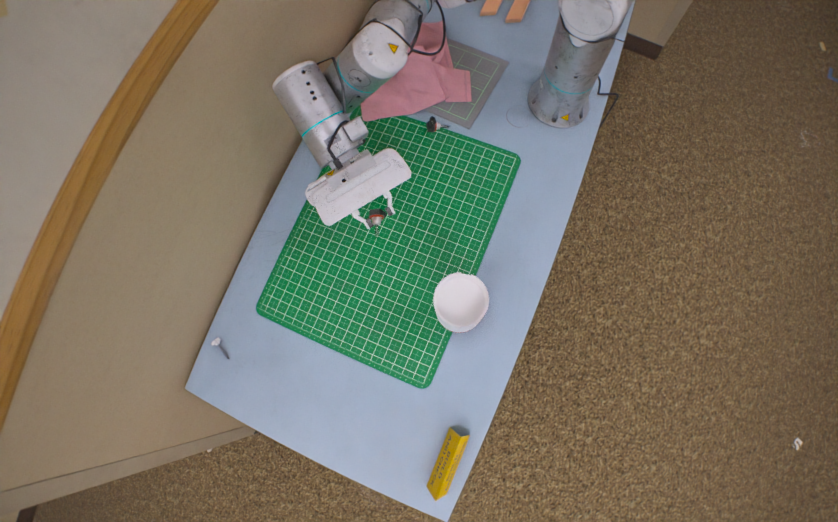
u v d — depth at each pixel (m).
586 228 1.684
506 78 1.029
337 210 0.808
